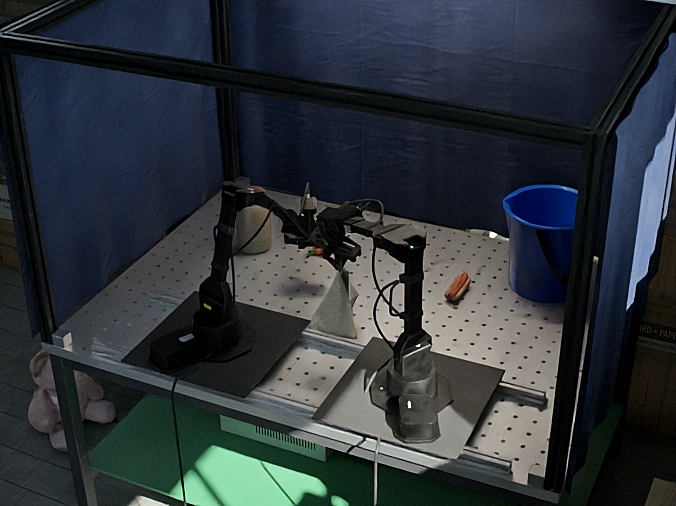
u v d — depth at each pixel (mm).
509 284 3274
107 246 3296
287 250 3471
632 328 2975
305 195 3211
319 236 2971
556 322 3106
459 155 3446
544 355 2971
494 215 3518
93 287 3252
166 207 3564
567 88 3204
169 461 3340
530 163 3367
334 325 3039
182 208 3649
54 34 2854
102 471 3309
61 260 3089
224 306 2886
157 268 3387
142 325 3120
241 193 2823
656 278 3889
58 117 2953
